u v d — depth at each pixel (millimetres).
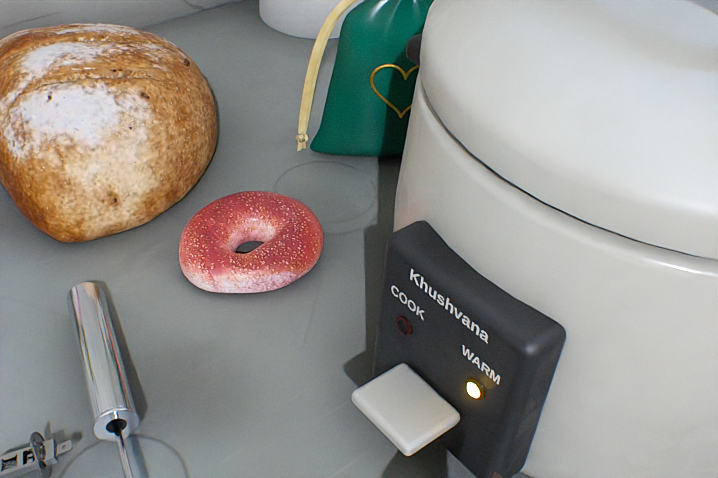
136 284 551
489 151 348
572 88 331
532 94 337
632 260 328
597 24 356
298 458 459
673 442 381
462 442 413
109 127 556
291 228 562
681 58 337
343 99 633
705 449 384
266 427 473
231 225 567
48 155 547
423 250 389
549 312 361
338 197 633
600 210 322
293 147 678
